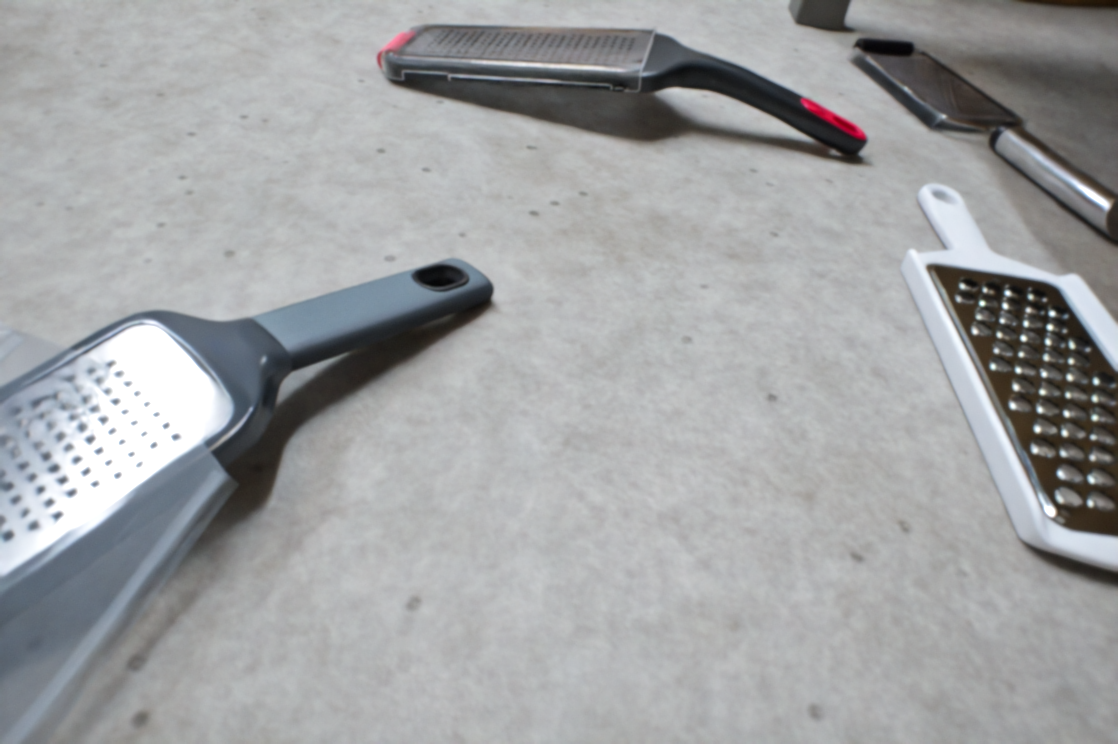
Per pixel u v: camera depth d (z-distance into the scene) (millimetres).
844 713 210
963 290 357
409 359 296
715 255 374
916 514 266
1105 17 785
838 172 456
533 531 243
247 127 418
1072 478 271
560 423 279
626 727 201
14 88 425
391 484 251
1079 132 551
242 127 418
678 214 400
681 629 224
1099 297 386
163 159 385
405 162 409
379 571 227
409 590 223
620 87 440
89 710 188
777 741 202
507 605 223
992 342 329
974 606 240
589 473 263
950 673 222
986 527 265
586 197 403
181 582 217
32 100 417
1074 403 303
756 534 252
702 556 243
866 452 286
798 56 600
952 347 320
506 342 310
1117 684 226
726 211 407
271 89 456
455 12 589
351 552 230
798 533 254
